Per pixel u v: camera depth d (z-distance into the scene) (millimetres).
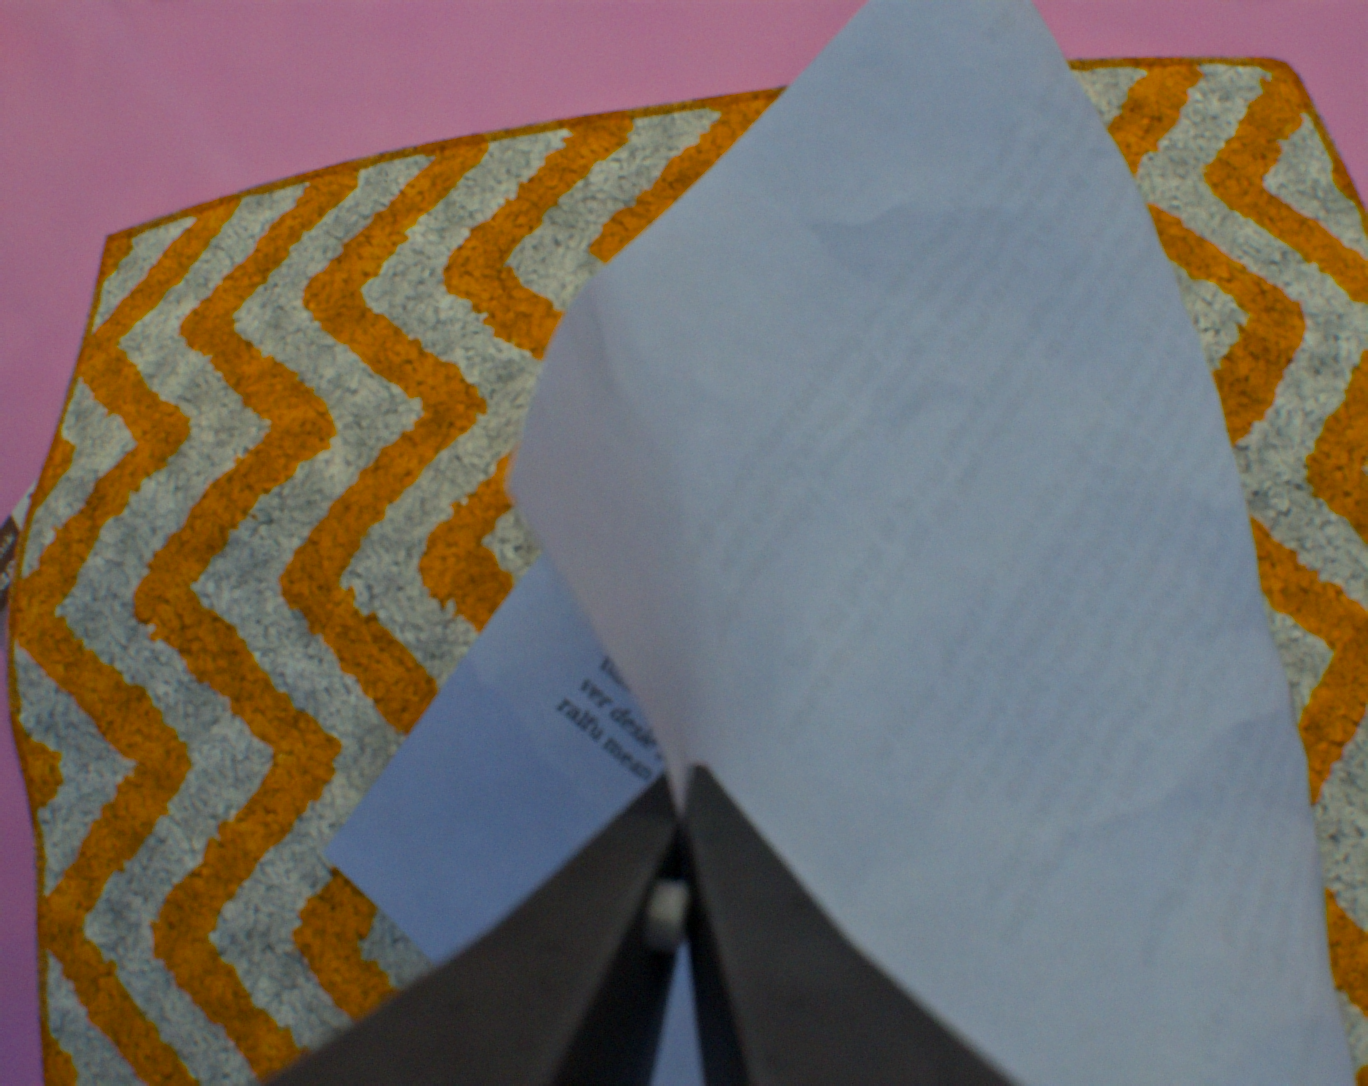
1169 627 125
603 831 76
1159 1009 99
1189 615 125
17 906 158
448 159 192
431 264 184
